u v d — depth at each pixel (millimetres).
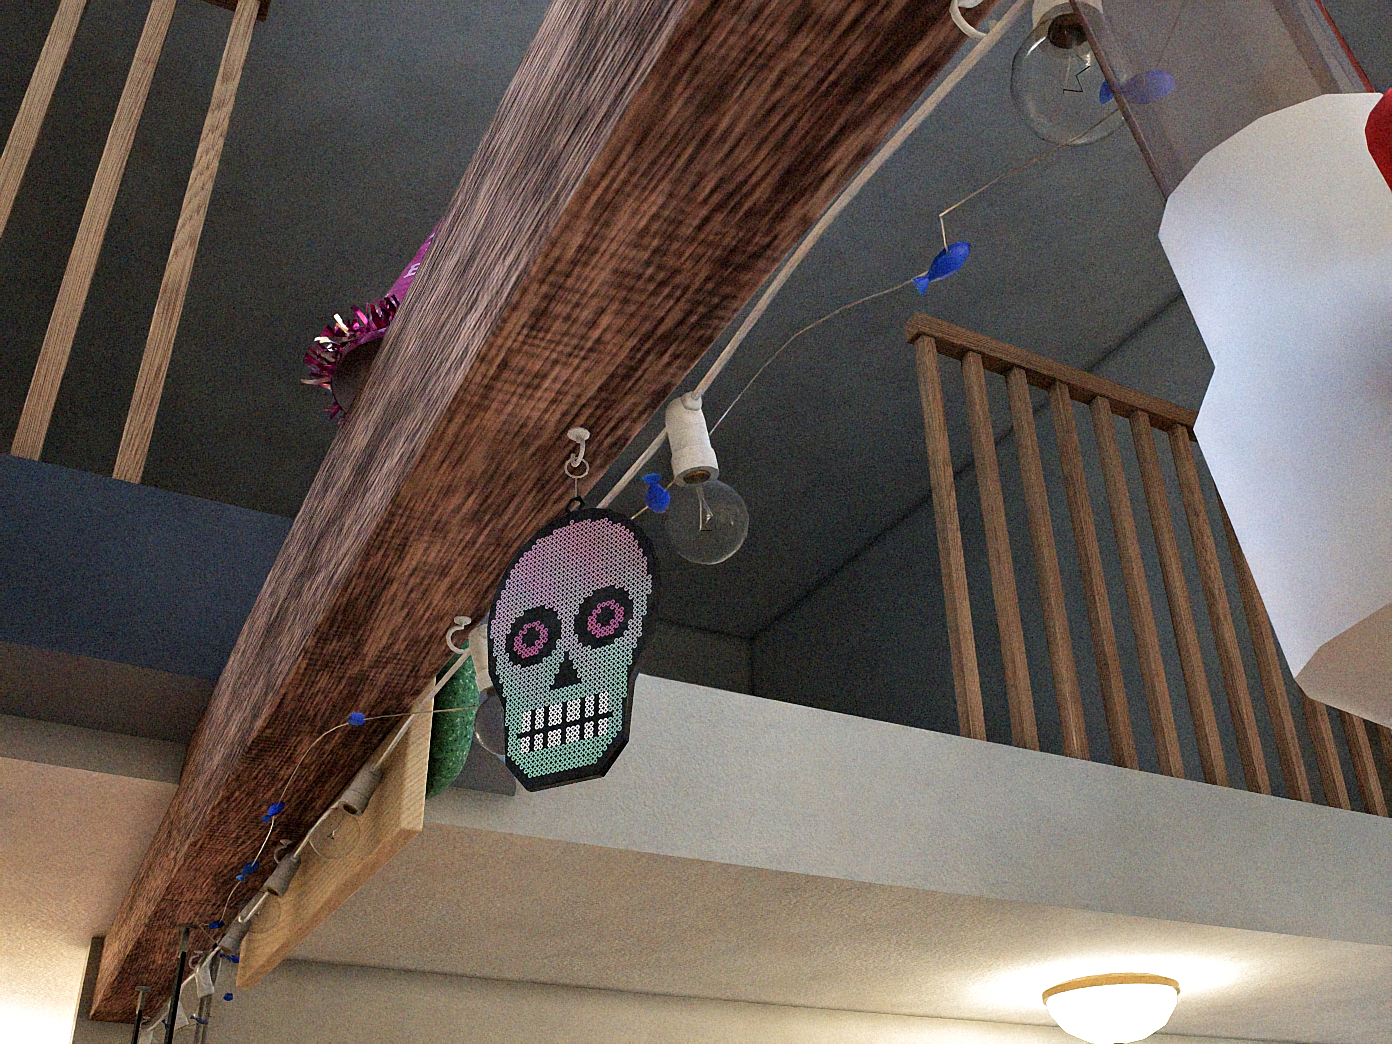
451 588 856
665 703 1969
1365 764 2752
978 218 4375
